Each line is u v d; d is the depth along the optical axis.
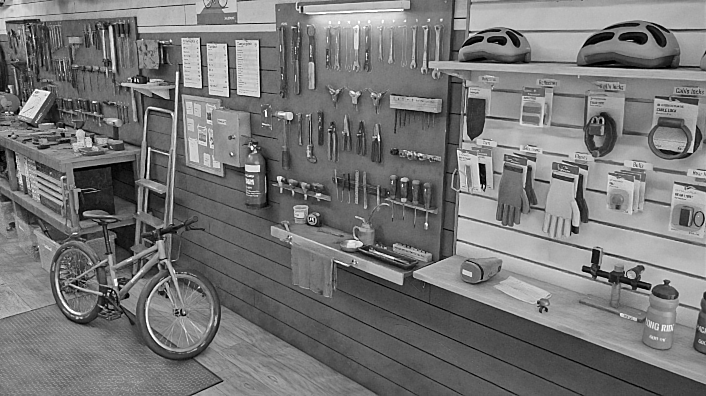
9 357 3.218
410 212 2.511
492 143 2.158
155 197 4.304
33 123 5.218
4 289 4.098
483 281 2.106
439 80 2.281
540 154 2.033
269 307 3.469
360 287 2.856
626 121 1.808
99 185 4.184
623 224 1.870
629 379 1.966
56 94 5.354
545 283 2.092
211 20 3.369
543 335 2.172
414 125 2.411
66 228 4.058
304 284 2.688
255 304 3.575
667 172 1.754
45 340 3.402
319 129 2.817
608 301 1.922
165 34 3.780
